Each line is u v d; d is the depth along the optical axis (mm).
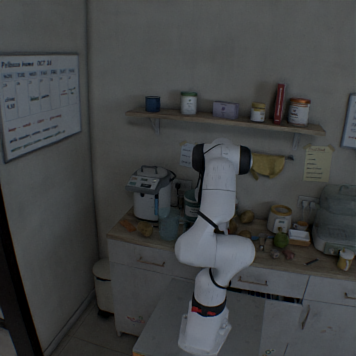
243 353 967
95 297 2312
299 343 1563
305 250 1554
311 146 1647
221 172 957
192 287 1283
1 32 1158
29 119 1407
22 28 1266
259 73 1593
